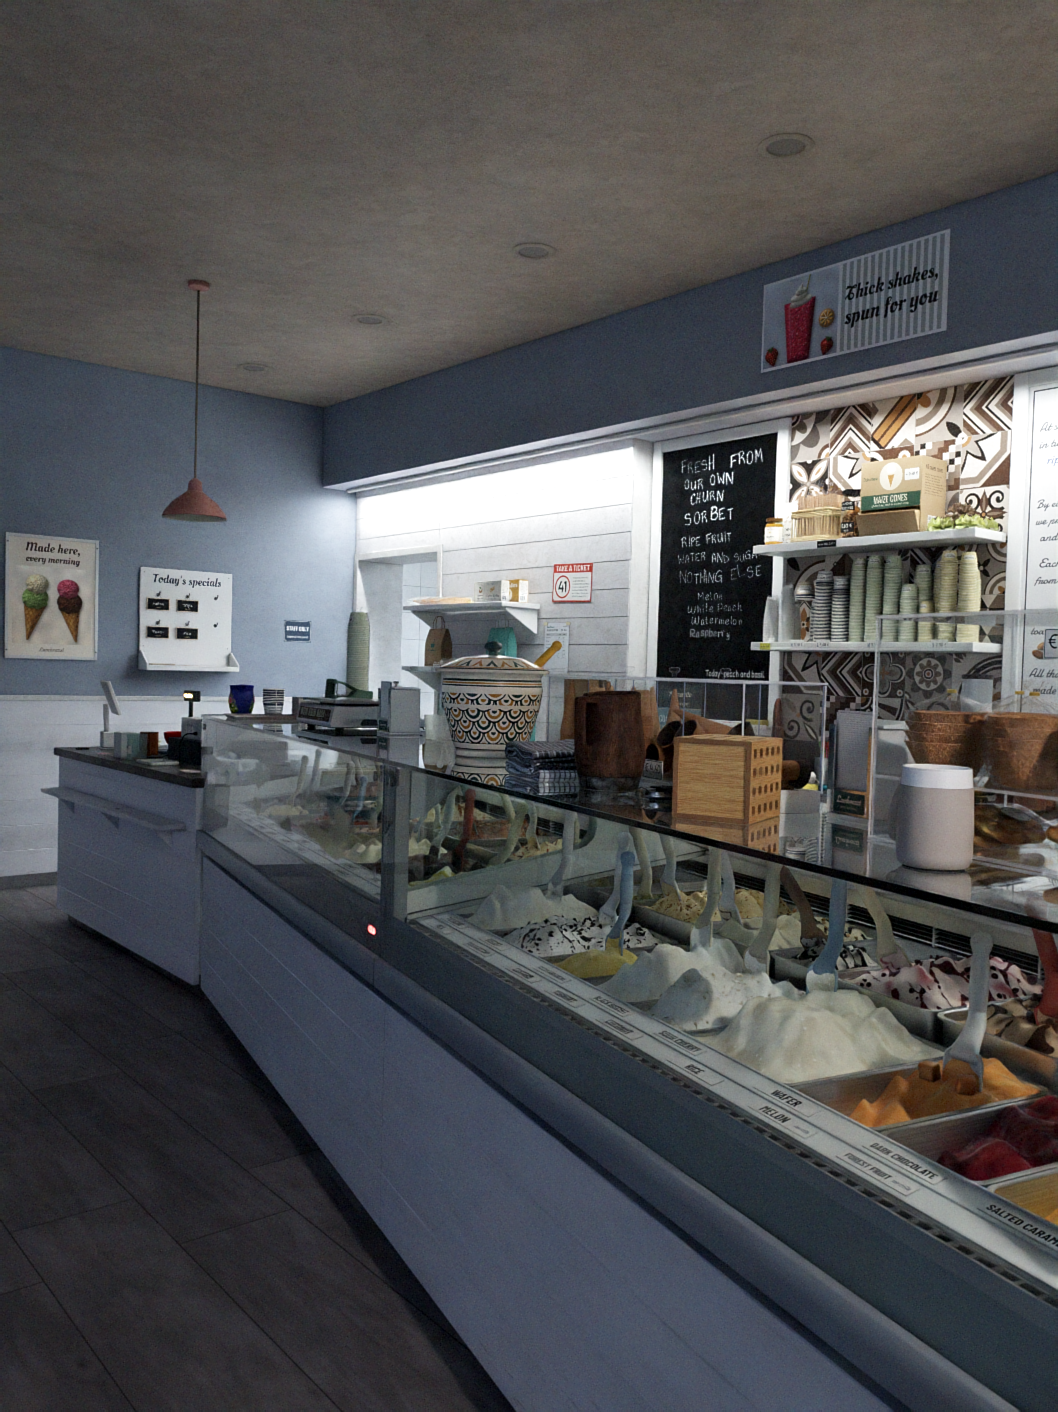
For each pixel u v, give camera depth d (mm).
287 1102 3387
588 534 6262
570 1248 1845
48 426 6792
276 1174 3092
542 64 3372
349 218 4577
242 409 7574
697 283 5223
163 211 4559
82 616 6961
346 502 8109
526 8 3089
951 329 4287
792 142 3814
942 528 4601
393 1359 2282
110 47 3346
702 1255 1529
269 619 7768
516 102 3603
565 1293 1859
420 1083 2437
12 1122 3386
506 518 6824
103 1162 3135
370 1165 2719
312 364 6826
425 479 7477
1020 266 4079
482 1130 2153
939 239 4319
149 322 6068
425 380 6993
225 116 3750
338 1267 2624
